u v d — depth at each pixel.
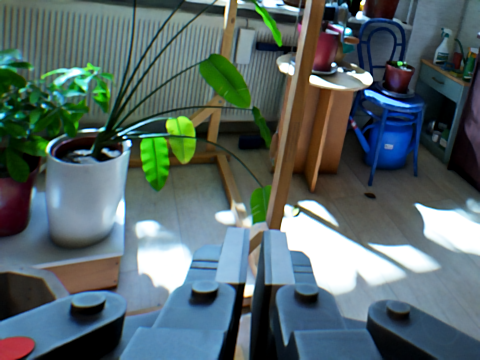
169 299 0.077
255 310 0.105
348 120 2.618
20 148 1.286
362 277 1.709
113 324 0.069
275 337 0.078
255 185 2.137
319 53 2.094
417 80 3.197
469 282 1.827
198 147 2.352
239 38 2.319
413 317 0.084
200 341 0.059
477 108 2.632
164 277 1.490
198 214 1.837
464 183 2.677
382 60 3.055
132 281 1.445
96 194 1.312
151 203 1.834
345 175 2.433
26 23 1.859
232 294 0.082
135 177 1.977
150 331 0.059
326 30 2.271
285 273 0.097
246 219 1.810
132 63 2.116
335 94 2.293
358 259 1.802
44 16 1.889
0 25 1.816
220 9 2.387
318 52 2.092
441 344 0.076
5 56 1.250
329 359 0.059
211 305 0.077
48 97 1.449
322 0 1.238
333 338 0.064
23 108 1.471
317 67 2.119
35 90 1.402
